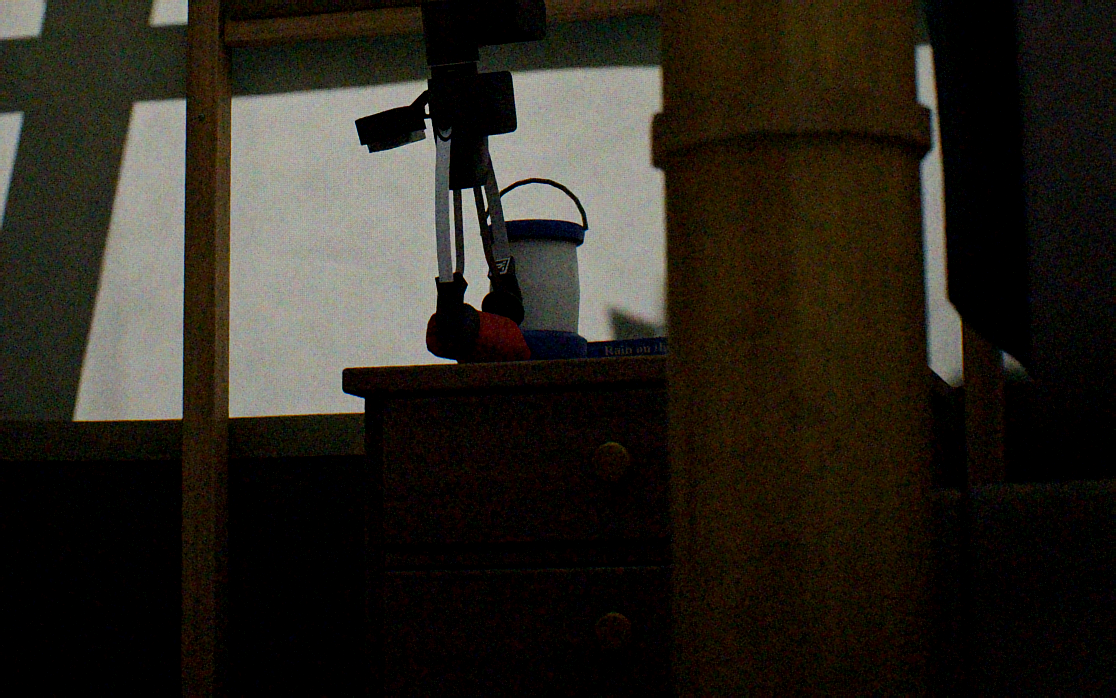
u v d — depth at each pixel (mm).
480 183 2217
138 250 2856
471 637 2073
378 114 2223
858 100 480
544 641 2054
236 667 2707
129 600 2763
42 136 2920
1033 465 2502
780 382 468
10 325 2874
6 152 2927
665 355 2074
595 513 2067
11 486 2829
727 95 483
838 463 464
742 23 487
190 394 2729
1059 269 535
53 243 2887
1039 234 547
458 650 2073
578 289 2350
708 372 476
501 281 2260
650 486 2058
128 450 2805
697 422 477
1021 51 561
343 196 2787
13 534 2813
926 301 488
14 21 2964
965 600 478
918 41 2636
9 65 2952
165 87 2888
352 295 2756
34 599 2791
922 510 473
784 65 483
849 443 465
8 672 2780
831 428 465
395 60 2813
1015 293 687
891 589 462
